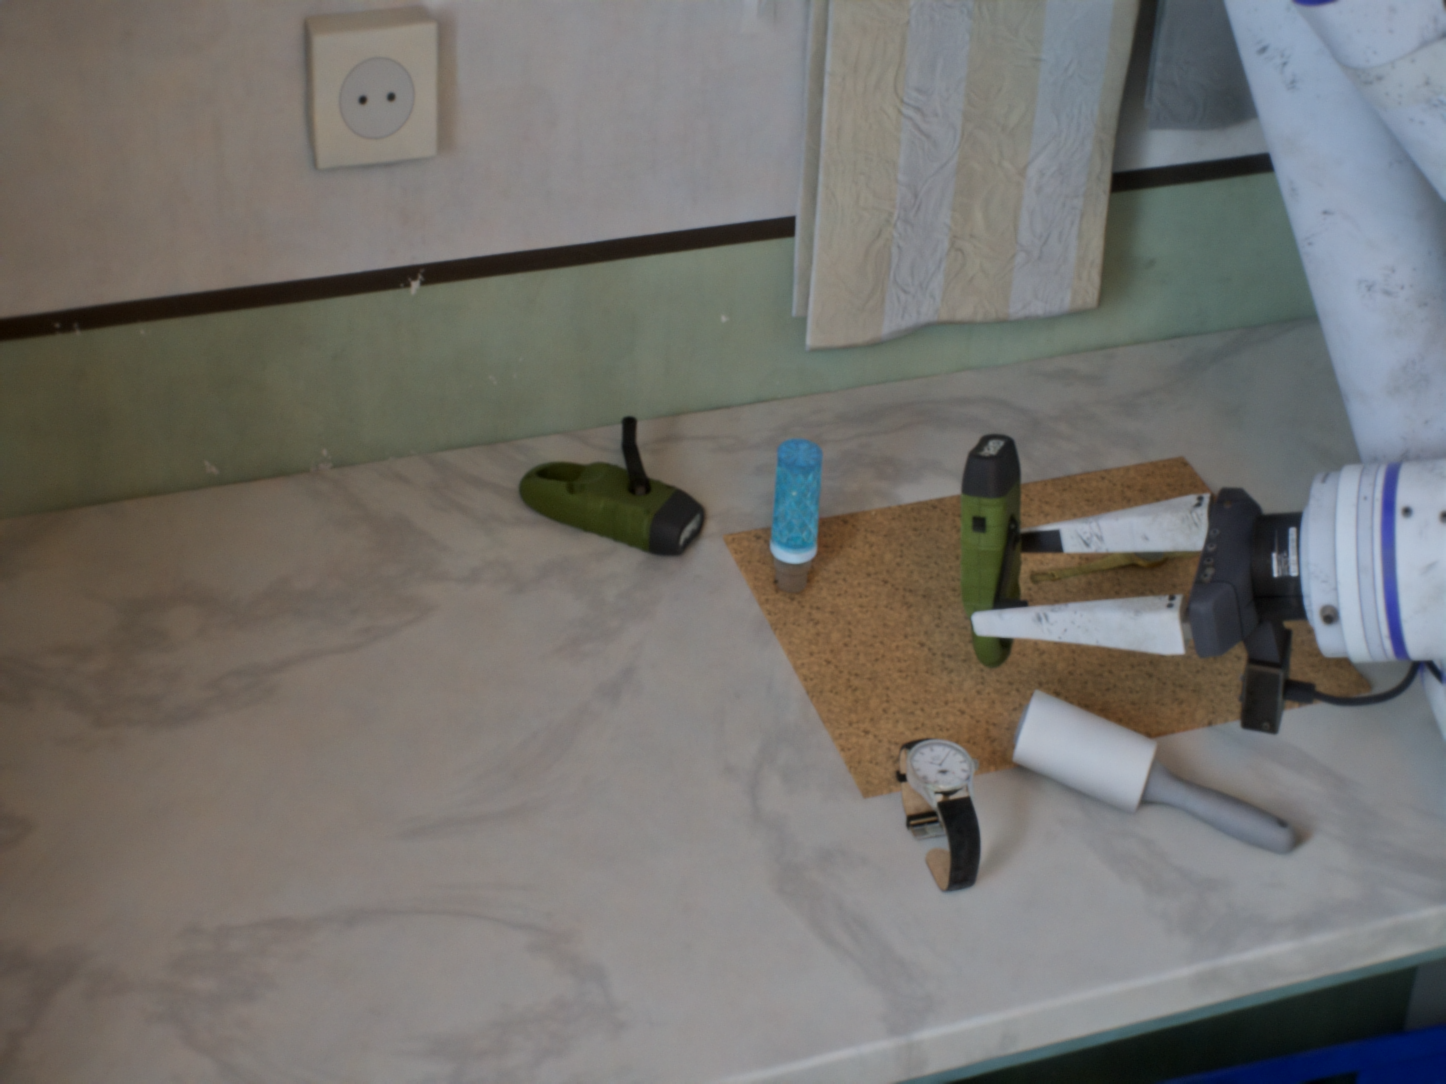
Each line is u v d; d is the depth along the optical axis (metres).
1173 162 1.996
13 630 1.682
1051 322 2.028
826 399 1.968
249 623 1.703
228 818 1.551
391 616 1.719
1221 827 1.579
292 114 1.720
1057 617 1.501
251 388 1.807
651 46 1.791
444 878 1.520
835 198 1.827
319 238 1.770
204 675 1.657
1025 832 1.584
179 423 1.800
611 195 1.836
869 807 1.594
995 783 1.620
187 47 1.672
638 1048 1.422
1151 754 1.580
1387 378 1.487
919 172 1.837
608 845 1.552
